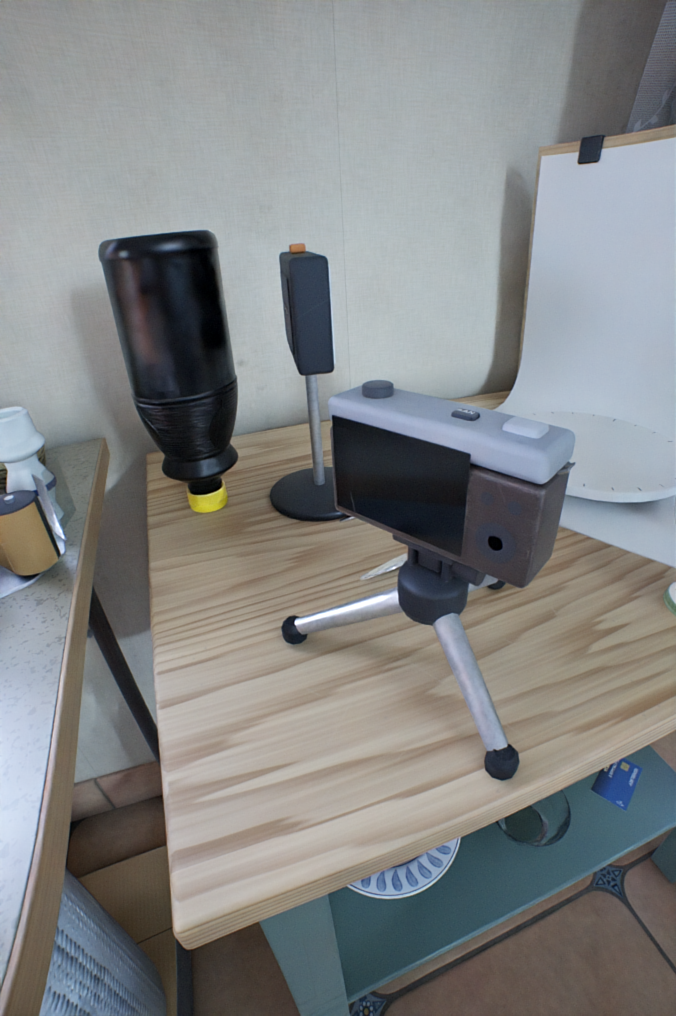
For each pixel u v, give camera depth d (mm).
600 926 702
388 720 253
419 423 201
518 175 570
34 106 398
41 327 482
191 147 449
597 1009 631
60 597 303
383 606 269
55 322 485
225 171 470
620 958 671
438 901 574
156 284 317
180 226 482
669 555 354
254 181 483
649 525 390
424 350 651
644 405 559
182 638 311
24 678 246
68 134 414
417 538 228
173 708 264
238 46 423
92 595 564
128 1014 517
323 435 585
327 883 191
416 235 569
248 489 479
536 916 718
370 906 574
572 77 534
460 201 564
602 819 644
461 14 469
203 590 352
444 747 237
